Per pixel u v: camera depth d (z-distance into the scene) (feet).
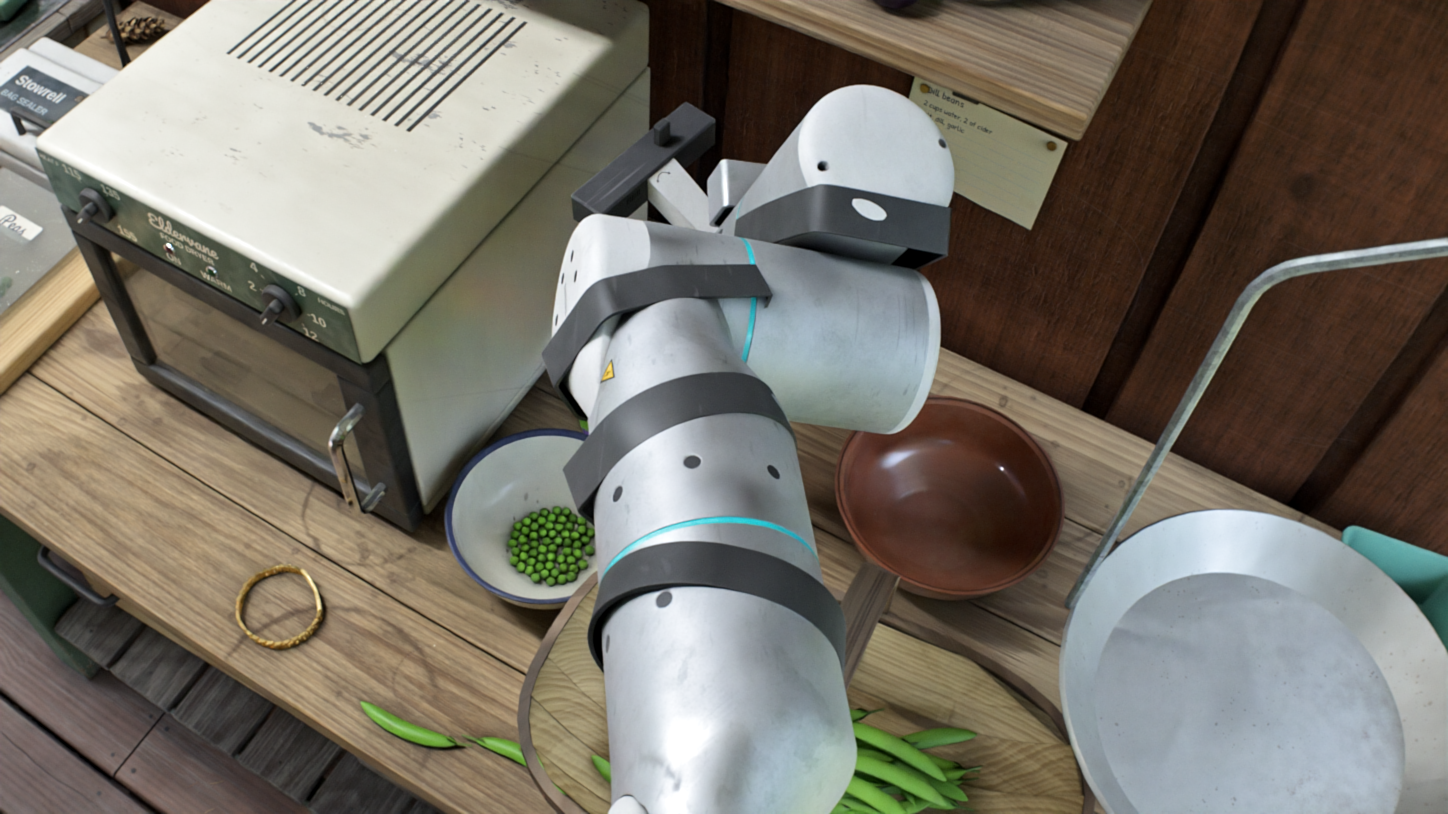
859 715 2.988
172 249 3.037
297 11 3.393
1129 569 2.853
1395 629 2.774
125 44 4.902
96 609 5.744
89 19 5.032
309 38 3.321
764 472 1.896
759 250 2.299
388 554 3.559
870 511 3.652
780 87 3.735
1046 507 3.536
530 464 3.648
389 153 3.057
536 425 3.849
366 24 3.365
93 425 3.776
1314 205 3.059
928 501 3.725
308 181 2.990
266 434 3.618
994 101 2.565
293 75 3.228
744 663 1.633
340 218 2.919
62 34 4.934
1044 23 2.656
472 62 3.278
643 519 1.838
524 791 3.162
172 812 5.820
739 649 1.647
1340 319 3.254
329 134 3.093
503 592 3.286
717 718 1.578
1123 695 2.729
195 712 5.468
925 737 3.010
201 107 3.144
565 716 3.003
